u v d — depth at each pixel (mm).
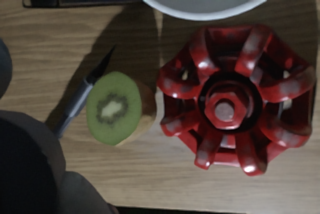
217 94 205
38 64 290
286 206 247
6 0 281
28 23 280
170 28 236
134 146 280
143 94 220
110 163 296
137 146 279
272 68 215
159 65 248
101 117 241
